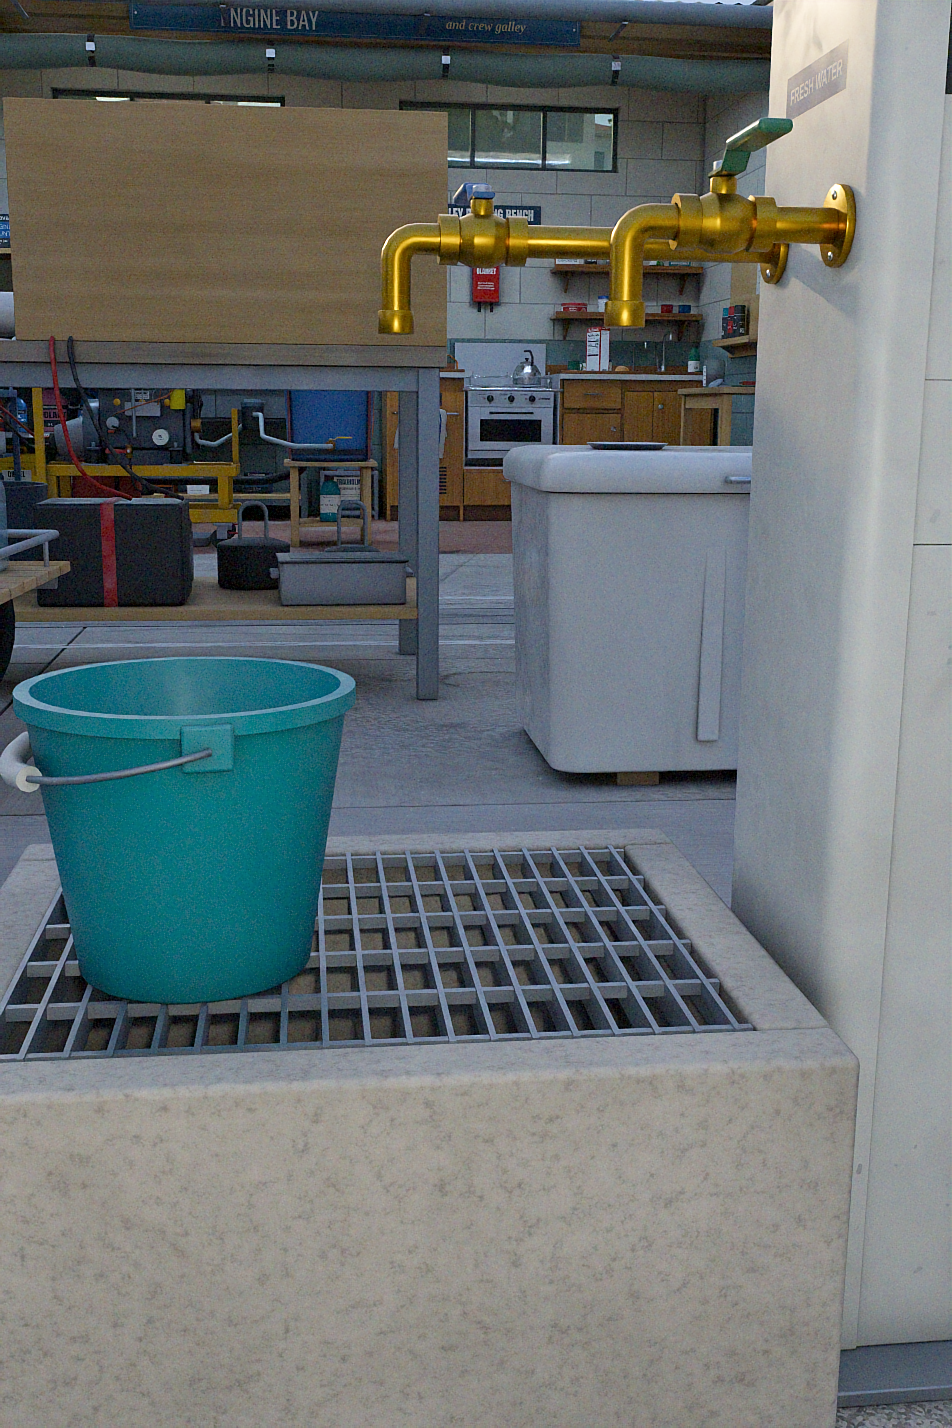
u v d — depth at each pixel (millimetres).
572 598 2581
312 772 945
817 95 984
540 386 8964
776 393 1080
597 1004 964
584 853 1281
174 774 889
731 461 2549
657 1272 890
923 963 1005
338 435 7149
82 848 925
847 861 982
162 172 3148
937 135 887
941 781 978
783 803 1079
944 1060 1023
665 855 1274
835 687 970
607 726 2644
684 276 9310
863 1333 1061
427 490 3371
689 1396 911
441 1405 892
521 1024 952
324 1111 842
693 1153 876
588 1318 891
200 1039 897
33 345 3190
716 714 2650
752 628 1147
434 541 3397
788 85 1042
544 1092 856
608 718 2640
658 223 921
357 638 4396
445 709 3368
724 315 8552
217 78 8846
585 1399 903
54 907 1133
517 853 1286
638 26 6614
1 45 6298
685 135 9240
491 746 3003
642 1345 900
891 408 918
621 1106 864
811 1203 893
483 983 1320
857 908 987
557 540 2568
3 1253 837
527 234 1033
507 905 1201
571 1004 1334
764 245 933
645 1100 865
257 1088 836
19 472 7469
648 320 9352
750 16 6360
